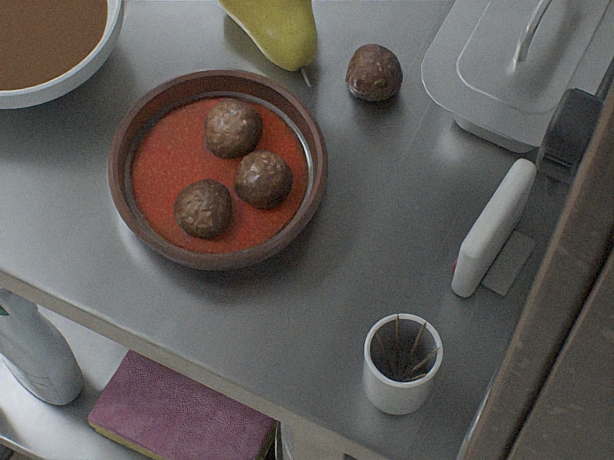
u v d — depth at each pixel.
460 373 0.852
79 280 0.876
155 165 0.889
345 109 0.928
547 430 0.396
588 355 0.337
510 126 0.848
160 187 0.882
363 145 0.917
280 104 0.901
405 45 0.949
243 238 0.868
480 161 0.912
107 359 1.539
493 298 0.872
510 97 0.854
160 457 1.463
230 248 0.865
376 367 0.847
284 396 0.845
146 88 0.935
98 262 0.882
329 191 0.903
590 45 0.872
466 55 0.866
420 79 0.938
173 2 0.963
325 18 0.958
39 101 0.879
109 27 0.885
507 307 0.870
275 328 0.863
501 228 0.822
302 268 0.880
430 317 0.867
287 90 0.892
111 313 0.867
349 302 0.871
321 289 0.874
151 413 1.447
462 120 0.900
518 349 0.377
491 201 0.825
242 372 0.851
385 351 0.848
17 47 0.903
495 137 0.898
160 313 0.867
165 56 0.945
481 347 0.859
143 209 0.876
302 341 0.860
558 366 0.352
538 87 0.857
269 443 1.492
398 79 0.911
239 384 0.850
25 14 0.913
